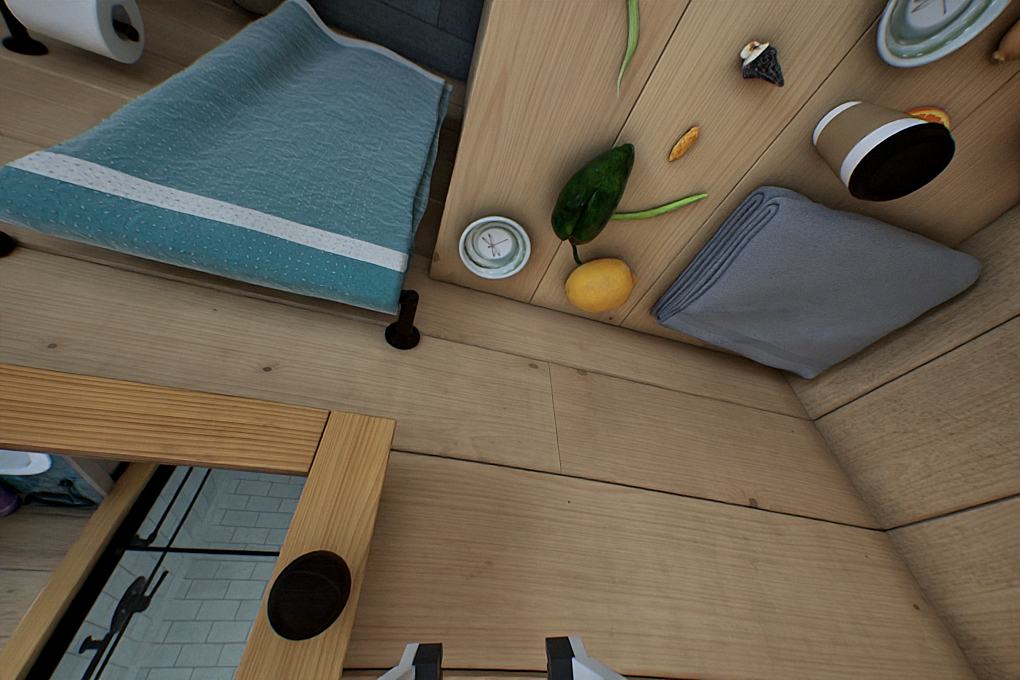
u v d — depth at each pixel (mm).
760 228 461
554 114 422
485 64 391
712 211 506
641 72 397
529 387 513
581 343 606
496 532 383
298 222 432
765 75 383
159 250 380
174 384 377
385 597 324
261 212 421
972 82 411
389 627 314
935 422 532
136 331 398
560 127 431
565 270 573
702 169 467
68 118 554
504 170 465
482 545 371
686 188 483
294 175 480
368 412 418
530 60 389
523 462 440
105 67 650
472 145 445
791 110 425
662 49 384
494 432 452
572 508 425
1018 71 406
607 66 393
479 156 453
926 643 468
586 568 390
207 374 392
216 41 825
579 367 572
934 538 513
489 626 335
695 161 460
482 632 331
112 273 430
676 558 429
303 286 409
